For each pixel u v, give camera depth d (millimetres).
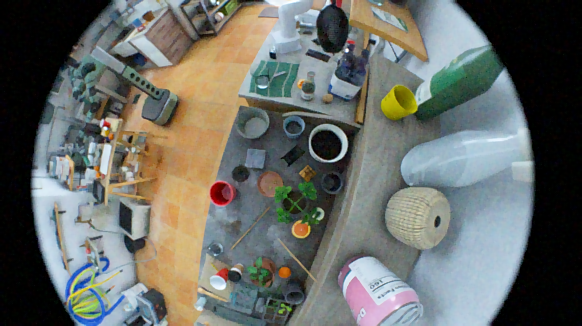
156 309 1364
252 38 1590
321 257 608
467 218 117
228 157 713
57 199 411
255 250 707
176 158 1607
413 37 195
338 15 255
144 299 1292
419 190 137
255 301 705
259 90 667
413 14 191
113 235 1244
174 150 1609
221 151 1588
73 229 605
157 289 1620
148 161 1624
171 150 1611
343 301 190
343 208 571
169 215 1607
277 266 703
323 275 197
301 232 662
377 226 189
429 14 125
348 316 189
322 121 630
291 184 703
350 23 215
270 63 666
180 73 1621
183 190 1603
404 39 197
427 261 168
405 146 188
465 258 99
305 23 661
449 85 97
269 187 695
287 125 682
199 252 1592
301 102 664
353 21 206
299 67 665
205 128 1598
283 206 623
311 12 630
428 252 173
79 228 696
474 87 64
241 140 712
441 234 115
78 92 444
